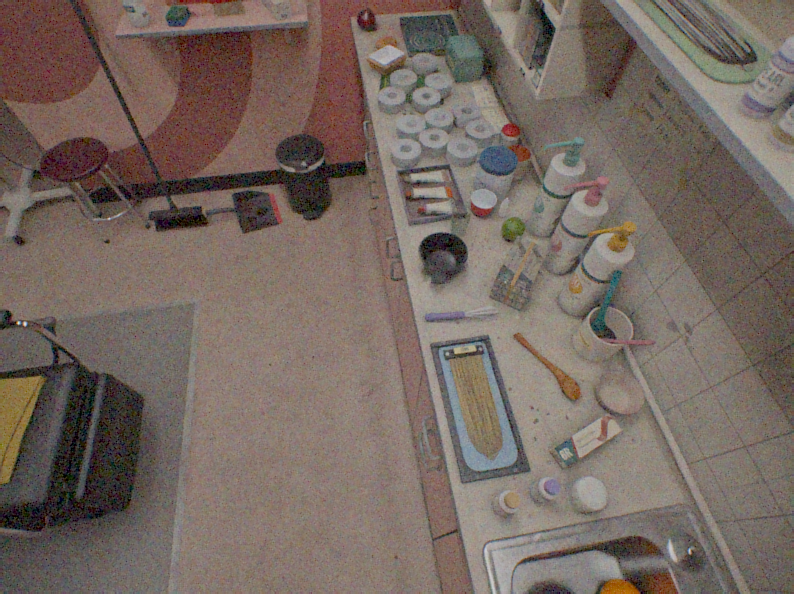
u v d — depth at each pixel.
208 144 2.270
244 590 1.506
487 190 1.225
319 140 2.226
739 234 0.690
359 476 1.707
